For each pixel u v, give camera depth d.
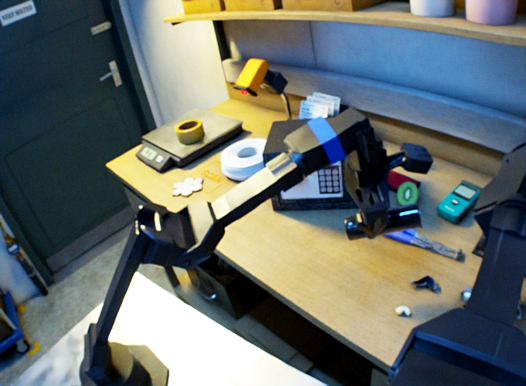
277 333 1.413
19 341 1.734
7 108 1.790
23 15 1.664
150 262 0.488
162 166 1.233
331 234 0.862
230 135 1.324
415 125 1.027
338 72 1.172
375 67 1.053
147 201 1.171
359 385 1.199
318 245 0.842
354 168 0.569
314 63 1.219
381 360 0.585
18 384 0.709
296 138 0.544
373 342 0.616
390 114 1.046
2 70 1.696
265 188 0.518
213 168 1.204
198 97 1.933
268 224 0.934
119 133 2.346
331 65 1.178
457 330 0.226
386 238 0.815
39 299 2.133
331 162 0.529
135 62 2.162
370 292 0.707
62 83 1.973
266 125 1.384
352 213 0.906
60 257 2.317
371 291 0.709
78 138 2.164
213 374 0.690
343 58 1.125
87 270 2.292
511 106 0.780
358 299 0.700
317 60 1.211
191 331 0.785
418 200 0.893
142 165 1.322
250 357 0.709
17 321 1.778
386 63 1.015
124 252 0.537
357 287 0.724
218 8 1.118
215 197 1.071
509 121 0.762
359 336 0.633
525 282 0.621
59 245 2.289
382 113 1.067
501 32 0.532
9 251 1.887
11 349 1.814
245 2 1.014
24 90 1.826
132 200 1.387
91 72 2.074
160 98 2.295
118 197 2.494
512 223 0.288
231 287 1.450
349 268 0.769
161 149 1.311
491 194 0.345
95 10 1.937
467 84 0.850
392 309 0.663
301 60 1.266
